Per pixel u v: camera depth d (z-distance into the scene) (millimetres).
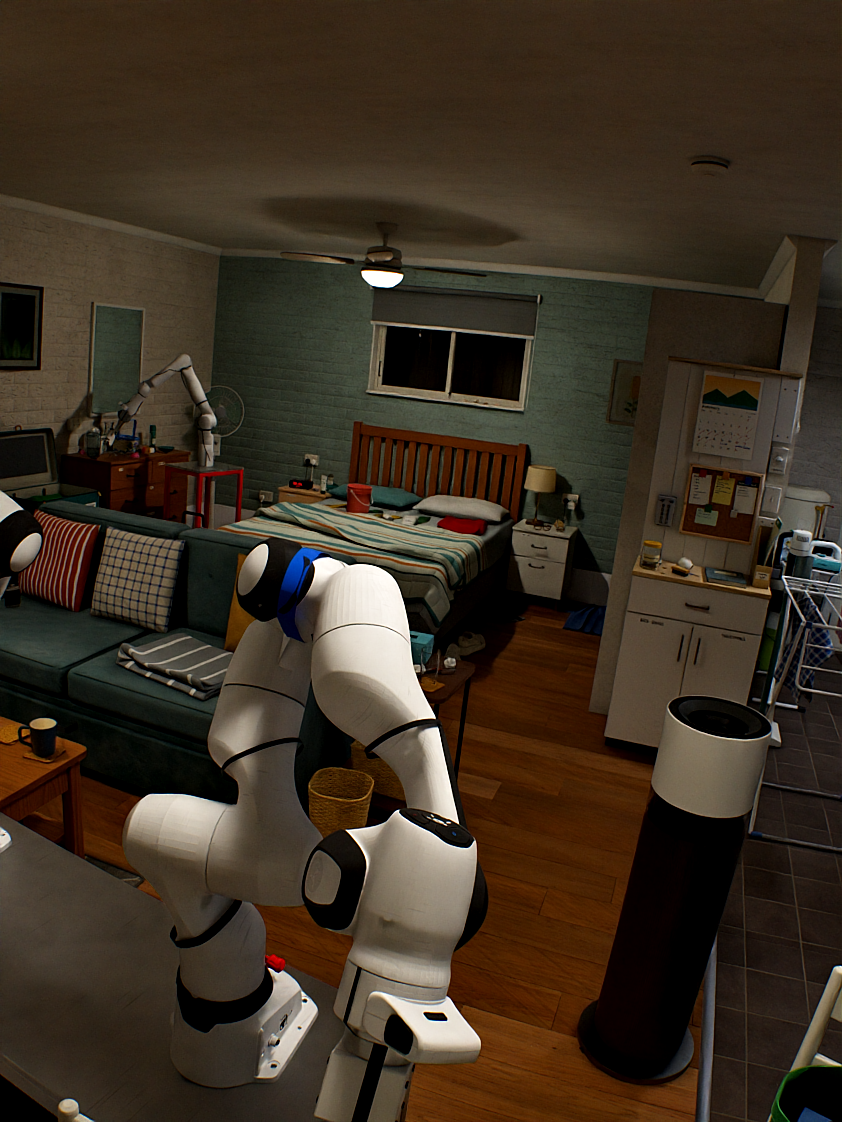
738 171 2531
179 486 5946
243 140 2885
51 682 2944
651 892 1803
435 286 6071
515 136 2510
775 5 1344
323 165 3212
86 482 5270
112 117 2636
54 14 1710
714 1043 1992
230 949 939
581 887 2672
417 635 3085
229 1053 969
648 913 1808
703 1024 2060
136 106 2490
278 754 975
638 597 3557
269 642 1022
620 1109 1769
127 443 5516
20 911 1240
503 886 2645
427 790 828
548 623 5557
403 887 629
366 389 6407
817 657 2979
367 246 5661
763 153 2285
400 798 2956
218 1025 959
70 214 4894
